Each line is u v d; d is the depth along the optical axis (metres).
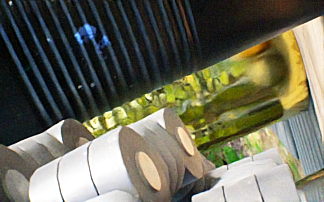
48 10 0.226
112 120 0.420
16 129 0.246
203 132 0.439
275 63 0.426
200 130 0.437
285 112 0.452
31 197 0.116
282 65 0.427
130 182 0.111
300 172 4.321
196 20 0.242
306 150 0.512
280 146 4.530
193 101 0.425
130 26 0.235
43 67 0.233
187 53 0.252
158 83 0.262
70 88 0.242
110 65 0.241
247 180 0.110
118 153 0.112
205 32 0.247
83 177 0.113
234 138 0.461
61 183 0.115
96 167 0.113
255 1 0.246
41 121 0.248
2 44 0.226
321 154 0.480
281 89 0.435
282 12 0.255
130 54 0.241
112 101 0.259
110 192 0.111
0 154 0.126
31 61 0.231
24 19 0.226
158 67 0.251
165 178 0.124
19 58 0.229
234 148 6.212
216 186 0.118
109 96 0.254
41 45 0.229
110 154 0.113
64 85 0.240
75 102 0.248
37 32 0.227
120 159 0.112
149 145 0.127
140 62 0.246
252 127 0.454
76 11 0.228
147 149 0.123
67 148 0.147
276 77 0.429
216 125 0.439
